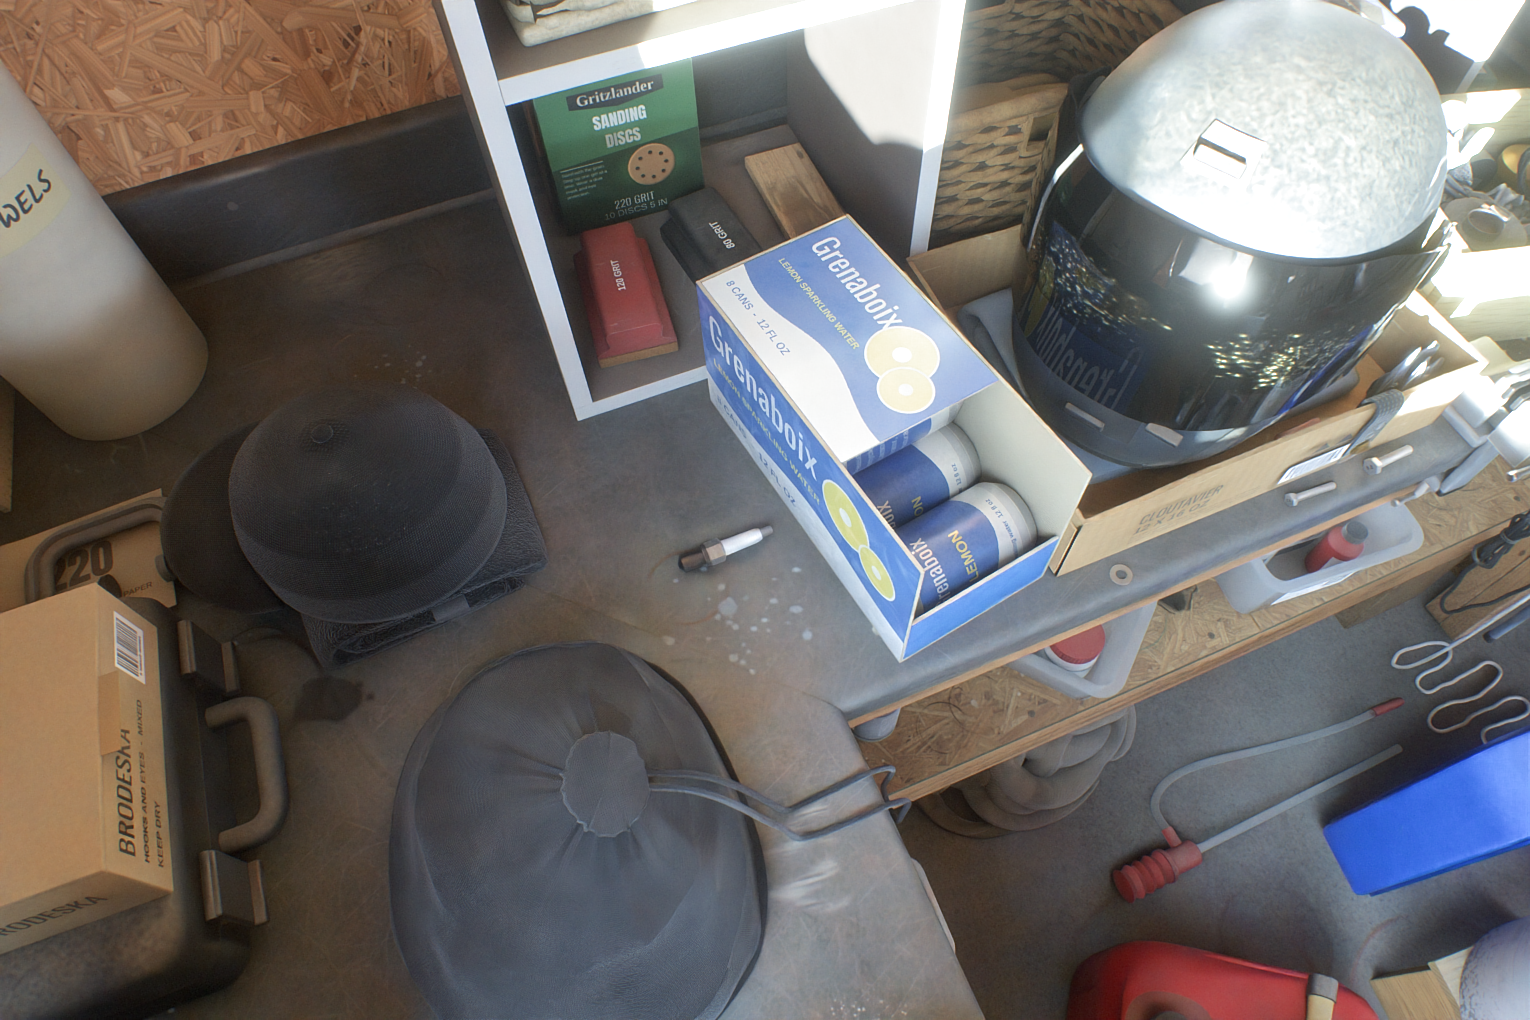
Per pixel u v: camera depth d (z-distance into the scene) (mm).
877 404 620
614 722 506
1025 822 1412
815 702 662
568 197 843
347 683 675
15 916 461
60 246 655
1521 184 826
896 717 1045
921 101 670
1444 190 806
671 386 801
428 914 507
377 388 657
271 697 671
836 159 864
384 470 610
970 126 726
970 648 681
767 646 684
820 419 614
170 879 511
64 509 757
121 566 722
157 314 757
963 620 681
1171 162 557
